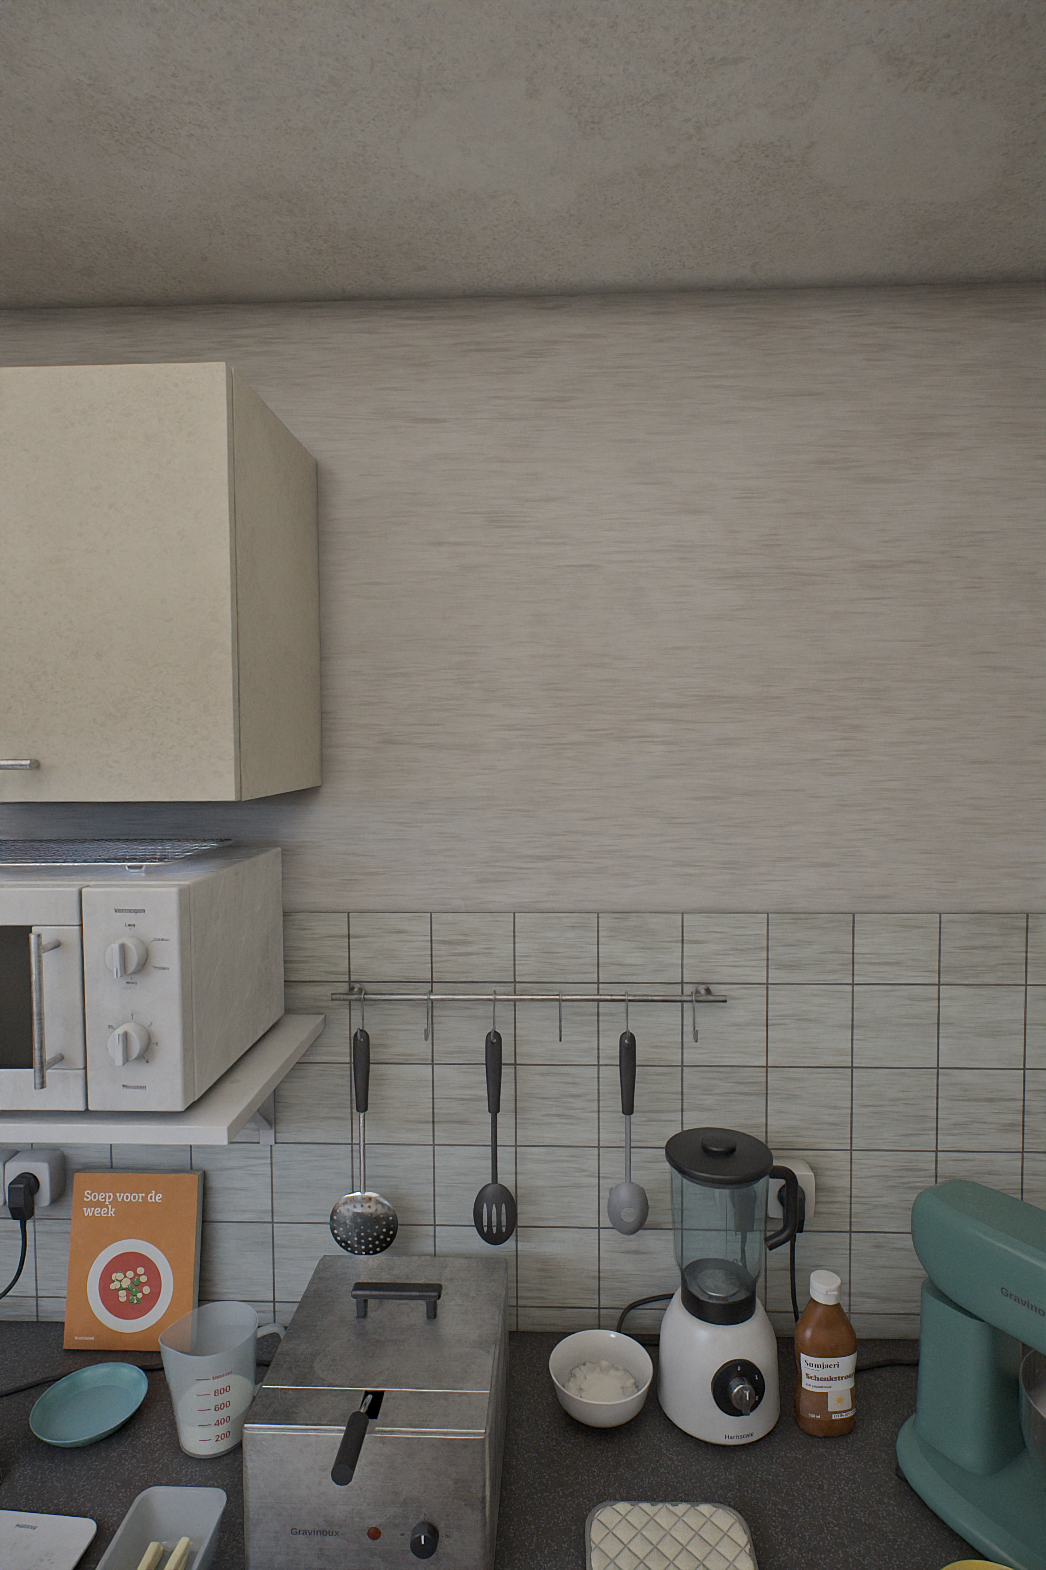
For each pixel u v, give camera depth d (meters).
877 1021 1.343
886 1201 1.355
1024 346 1.297
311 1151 1.388
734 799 1.344
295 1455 0.938
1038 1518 1.011
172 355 1.348
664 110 0.933
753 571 1.328
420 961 1.367
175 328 1.346
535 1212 1.378
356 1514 0.938
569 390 1.326
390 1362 1.035
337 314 1.335
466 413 1.334
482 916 1.360
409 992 1.370
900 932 1.335
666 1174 1.367
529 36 0.833
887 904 1.342
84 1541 1.010
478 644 1.349
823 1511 1.063
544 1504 1.075
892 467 1.312
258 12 0.803
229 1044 1.113
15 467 1.000
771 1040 1.351
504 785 1.358
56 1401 1.236
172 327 1.346
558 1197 1.375
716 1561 0.976
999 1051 1.337
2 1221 1.414
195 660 1.002
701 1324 1.181
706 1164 1.175
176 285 1.286
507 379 1.329
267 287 1.293
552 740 1.351
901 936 1.336
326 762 1.367
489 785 1.358
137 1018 0.979
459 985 1.367
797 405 1.314
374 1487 0.936
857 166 1.027
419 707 1.357
